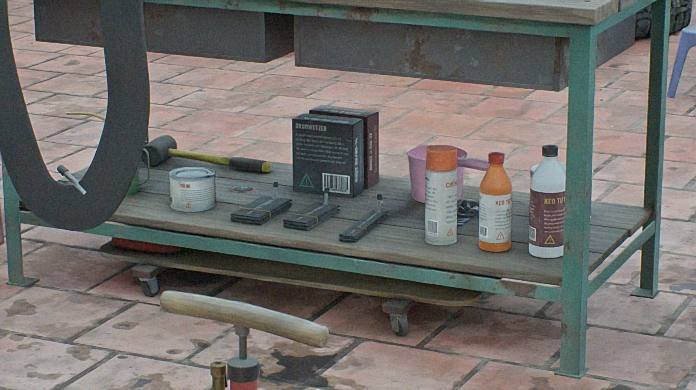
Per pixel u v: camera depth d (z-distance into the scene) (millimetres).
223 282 4096
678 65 5821
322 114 4111
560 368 3546
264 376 3554
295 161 4070
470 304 3733
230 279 4116
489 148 5239
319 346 2065
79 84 6073
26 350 3690
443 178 3663
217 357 3647
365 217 3851
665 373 3556
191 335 3771
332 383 3513
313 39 3650
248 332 2130
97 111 5699
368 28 3591
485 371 3571
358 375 3552
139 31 2184
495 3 3387
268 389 3484
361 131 4038
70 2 3880
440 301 3730
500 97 5877
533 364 3607
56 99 5864
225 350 3685
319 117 4056
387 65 3594
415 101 5815
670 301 3962
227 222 3864
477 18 3432
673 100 5817
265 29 3696
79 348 3699
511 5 3374
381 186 4131
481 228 3657
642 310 3907
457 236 3763
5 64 2280
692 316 3870
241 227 3829
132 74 2204
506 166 5049
